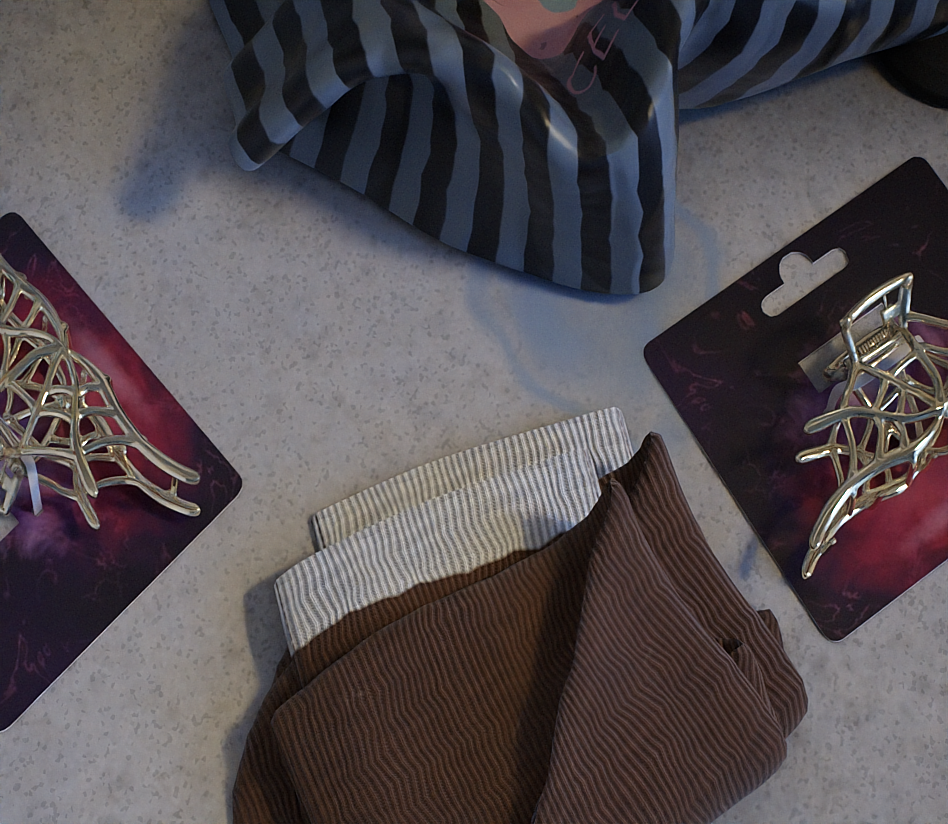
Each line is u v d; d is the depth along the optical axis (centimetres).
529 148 67.9
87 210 73.2
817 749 66.1
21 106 74.8
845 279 72.2
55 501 69.1
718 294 71.9
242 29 75.3
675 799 62.1
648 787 62.1
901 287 69.0
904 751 66.1
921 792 65.6
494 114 68.1
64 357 68.2
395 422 70.2
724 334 71.4
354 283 72.2
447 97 69.2
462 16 72.6
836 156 74.0
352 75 68.0
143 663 67.1
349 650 65.6
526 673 64.3
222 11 75.7
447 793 62.9
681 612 64.4
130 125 74.5
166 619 67.7
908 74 74.7
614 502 64.6
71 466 69.0
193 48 75.7
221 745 66.1
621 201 68.5
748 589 68.1
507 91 67.4
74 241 72.8
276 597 67.0
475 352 71.2
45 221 73.1
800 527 68.8
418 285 72.1
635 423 70.2
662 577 64.7
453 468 69.3
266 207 73.3
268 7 74.8
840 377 69.7
